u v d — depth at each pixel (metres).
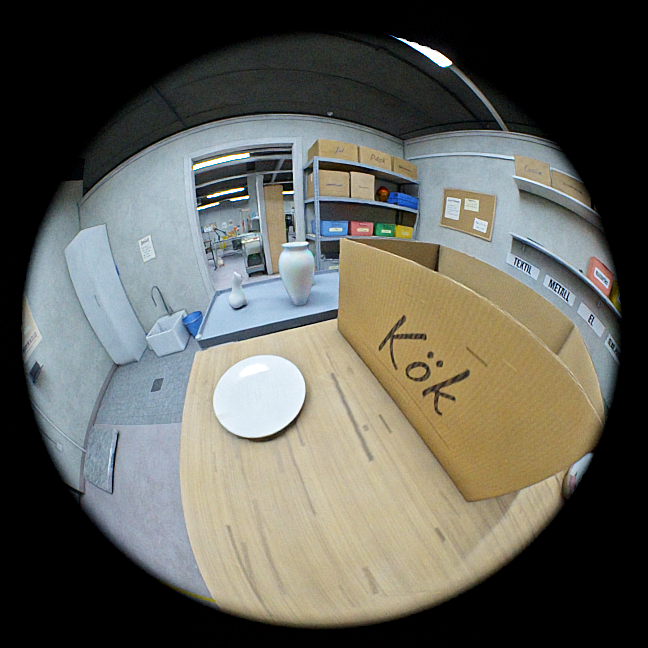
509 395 0.085
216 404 0.259
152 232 1.120
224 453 0.203
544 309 0.159
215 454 0.198
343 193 1.411
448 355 0.159
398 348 0.246
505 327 0.089
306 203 1.683
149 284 1.424
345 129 1.134
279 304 0.694
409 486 0.157
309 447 0.226
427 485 0.151
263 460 0.204
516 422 0.072
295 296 0.640
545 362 0.050
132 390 1.070
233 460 0.196
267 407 0.277
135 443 0.646
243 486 0.164
